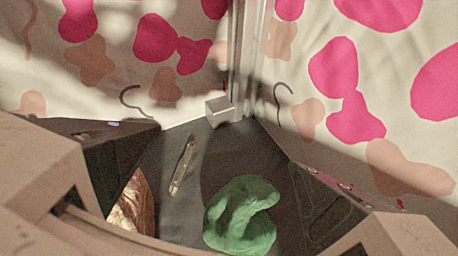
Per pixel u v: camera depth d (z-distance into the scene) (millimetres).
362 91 108
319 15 114
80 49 128
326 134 160
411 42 63
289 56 168
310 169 84
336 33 108
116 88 181
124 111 210
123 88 186
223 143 257
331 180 72
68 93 150
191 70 216
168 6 142
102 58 147
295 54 159
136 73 181
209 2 157
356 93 113
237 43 185
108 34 133
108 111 196
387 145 99
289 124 213
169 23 157
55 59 119
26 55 99
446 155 60
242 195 133
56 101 147
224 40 204
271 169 228
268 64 207
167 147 251
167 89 220
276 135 251
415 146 78
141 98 210
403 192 91
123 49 153
